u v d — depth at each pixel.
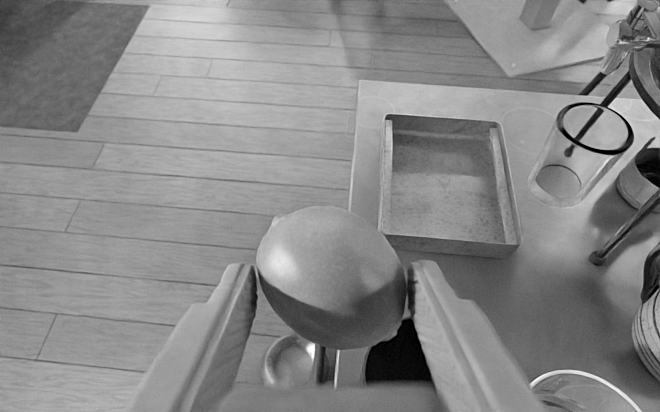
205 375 0.123
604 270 0.430
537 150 0.518
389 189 0.459
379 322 0.184
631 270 0.430
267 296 0.193
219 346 0.139
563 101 0.566
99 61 2.039
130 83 1.959
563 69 2.019
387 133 0.504
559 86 1.952
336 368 0.378
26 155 1.719
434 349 0.154
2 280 1.417
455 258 0.437
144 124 1.814
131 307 1.366
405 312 0.405
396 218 0.462
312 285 0.176
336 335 0.183
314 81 1.966
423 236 0.418
